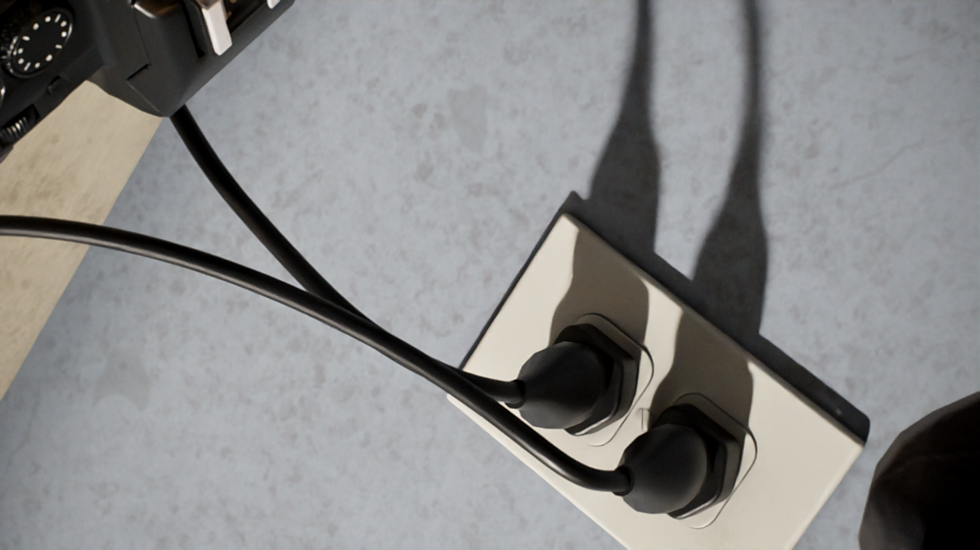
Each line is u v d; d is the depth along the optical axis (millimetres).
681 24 707
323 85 762
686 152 708
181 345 790
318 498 769
